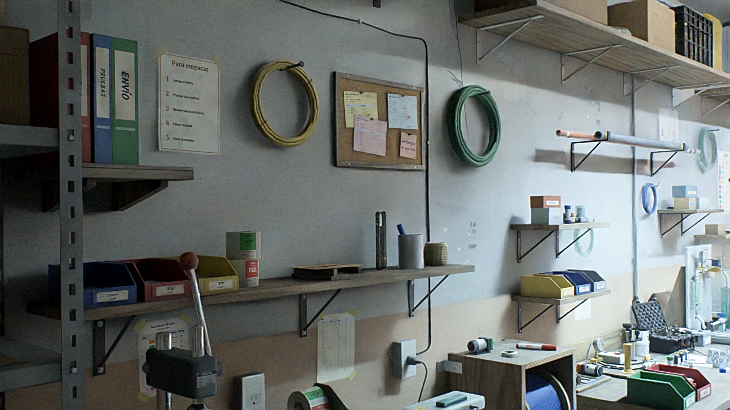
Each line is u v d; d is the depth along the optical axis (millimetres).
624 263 3477
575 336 3107
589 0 2565
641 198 3631
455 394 2119
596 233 3262
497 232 2670
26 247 1433
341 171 2079
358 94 2118
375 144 2166
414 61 2326
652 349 3257
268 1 1888
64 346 1109
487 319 2617
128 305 1377
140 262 1587
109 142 1351
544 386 2443
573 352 2464
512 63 2756
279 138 1868
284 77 1926
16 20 1423
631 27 3043
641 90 3644
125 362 1585
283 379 1913
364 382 2141
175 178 1436
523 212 2805
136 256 1607
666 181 3875
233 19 1806
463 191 2516
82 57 1317
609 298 3353
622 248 3462
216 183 1764
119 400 1574
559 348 2469
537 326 2874
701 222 4266
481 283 2591
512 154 2751
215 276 1633
